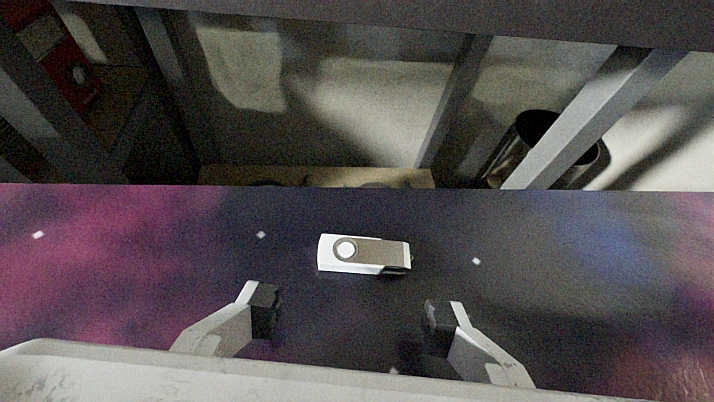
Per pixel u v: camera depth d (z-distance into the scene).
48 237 0.166
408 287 0.171
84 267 0.159
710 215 0.230
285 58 0.676
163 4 0.192
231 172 0.839
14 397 0.069
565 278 0.185
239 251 0.173
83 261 0.161
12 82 0.273
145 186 0.192
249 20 0.607
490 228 0.201
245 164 0.947
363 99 0.778
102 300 0.151
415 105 0.804
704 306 0.184
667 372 0.159
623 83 0.317
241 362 0.084
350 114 0.815
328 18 0.205
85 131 0.360
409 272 0.177
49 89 0.310
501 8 0.207
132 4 0.191
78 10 0.573
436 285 0.174
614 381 0.154
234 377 0.079
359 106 0.795
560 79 0.768
